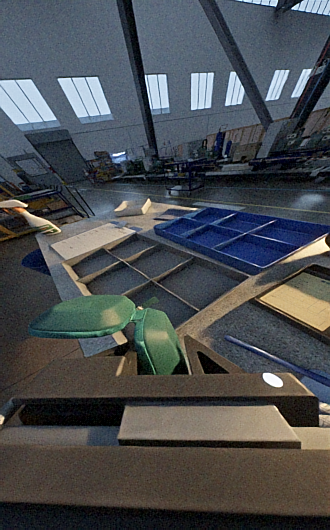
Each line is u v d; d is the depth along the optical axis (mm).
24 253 2231
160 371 66
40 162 5311
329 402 140
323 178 2386
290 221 353
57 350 936
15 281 1655
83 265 404
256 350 177
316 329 190
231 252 343
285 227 373
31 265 1069
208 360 72
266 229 395
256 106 4399
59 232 659
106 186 6673
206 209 512
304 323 198
